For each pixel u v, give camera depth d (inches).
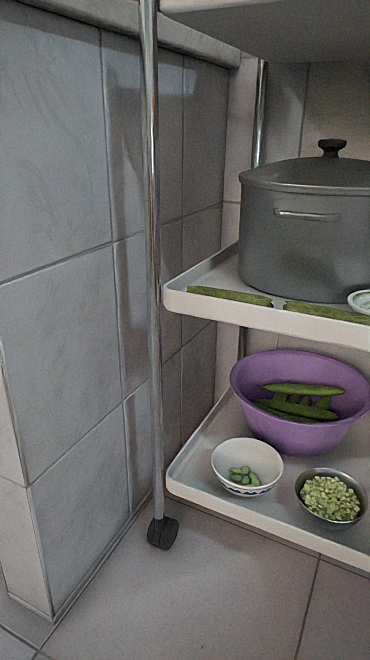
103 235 21.29
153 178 18.60
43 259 17.97
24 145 15.94
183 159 27.15
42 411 19.83
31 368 18.61
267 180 20.46
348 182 19.04
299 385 32.07
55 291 18.99
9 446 19.17
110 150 20.47
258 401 31.67
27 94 15.60
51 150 17.17
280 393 32.77
